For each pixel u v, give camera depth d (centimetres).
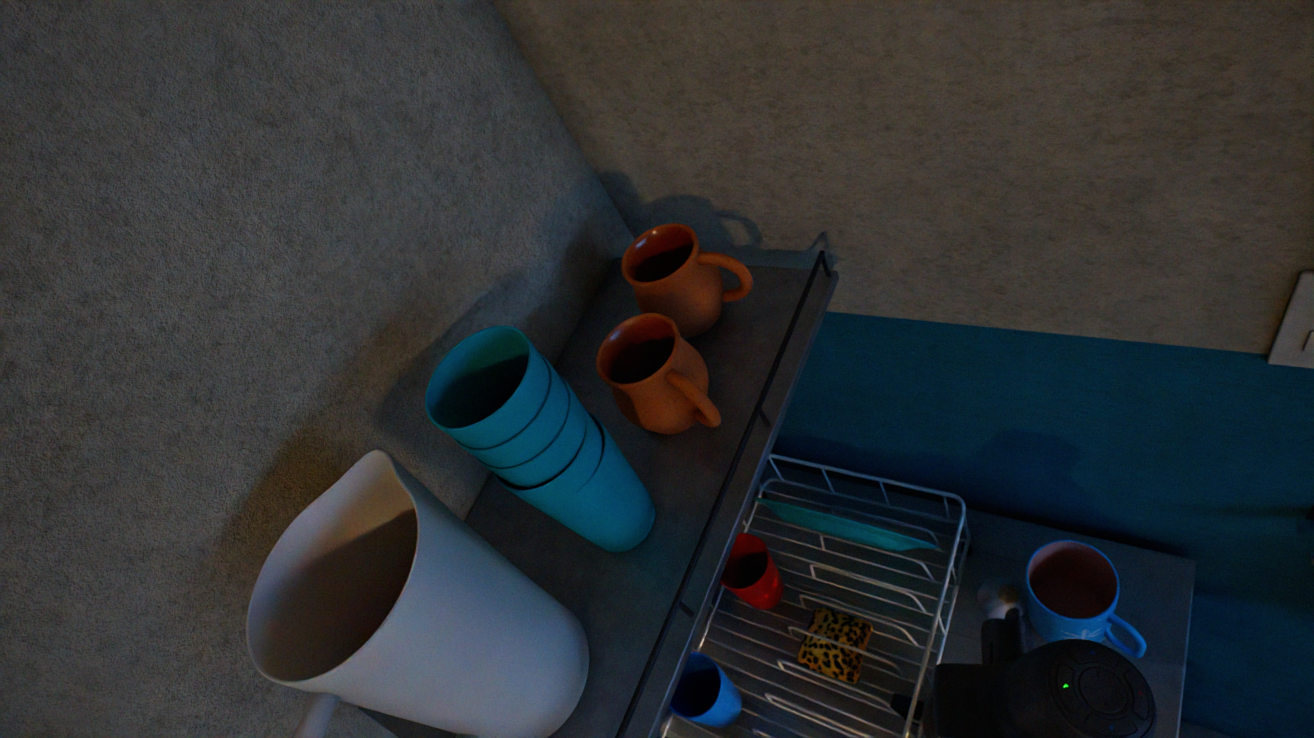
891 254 68.6
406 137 58.0
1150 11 41.6
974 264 64.9
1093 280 60.4
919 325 75.7
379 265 57.5
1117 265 58.0
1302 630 94.2
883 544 89.6
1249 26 40.0
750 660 102.2
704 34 56.7
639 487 57.0
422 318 61.7
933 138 55.6
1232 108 44.0
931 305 72.2
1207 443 71.3
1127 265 57.5
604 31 60.8
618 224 82.5
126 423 44.0
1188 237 52.9
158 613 46.9
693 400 56.2
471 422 49.5
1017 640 69.1
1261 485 73.1
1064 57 46.0
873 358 84.6
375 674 38.0
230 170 47.2
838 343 85.2
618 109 68.0
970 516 101.4
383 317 58.4
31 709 41.7
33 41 38.0
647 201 78.1
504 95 66.0
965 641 92.3
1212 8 40.0
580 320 79.1
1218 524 82.2
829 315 81.2
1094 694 49.9
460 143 62.6
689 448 62.5
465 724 46.0
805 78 56.1
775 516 113.8
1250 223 49.8
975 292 67.9
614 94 66.6
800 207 68.6
